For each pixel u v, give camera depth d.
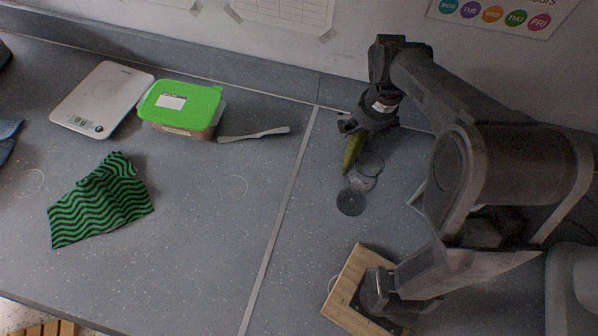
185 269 0.593
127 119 0.756
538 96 0.610
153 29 0.754
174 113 0.676
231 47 0.732
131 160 0.703
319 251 0.614
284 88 0.767
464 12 0.510
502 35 0.528
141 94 0.771
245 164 0.703
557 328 0.528
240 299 0.570
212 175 0.689
